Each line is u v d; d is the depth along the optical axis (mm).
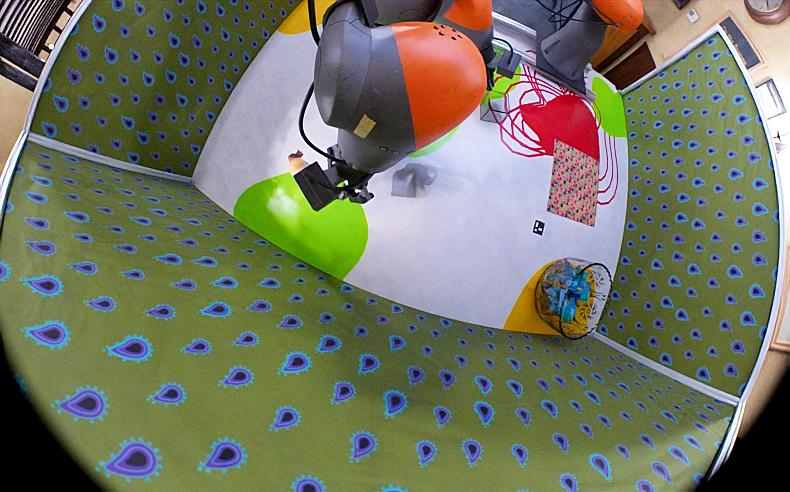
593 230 542
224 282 261
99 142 189
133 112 288
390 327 371
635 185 532
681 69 288
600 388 151
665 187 374
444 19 337
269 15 668
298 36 733
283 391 129
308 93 206
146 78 298
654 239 368
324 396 147
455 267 533
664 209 358
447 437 113
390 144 181
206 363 103
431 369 258
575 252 528
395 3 183
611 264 505
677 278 215
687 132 288
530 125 632
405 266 535
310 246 546
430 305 507
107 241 108
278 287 346
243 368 130
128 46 199
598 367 229
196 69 470
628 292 390
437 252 543
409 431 121
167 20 282
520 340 413
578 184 580
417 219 565
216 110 629
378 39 137
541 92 666
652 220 402
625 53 1130
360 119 157
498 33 734
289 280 396
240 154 612
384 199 578
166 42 316
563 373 239
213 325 162
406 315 449
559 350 349
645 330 239
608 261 510
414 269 533
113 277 83
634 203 516
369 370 222
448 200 577
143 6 184
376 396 172
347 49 126
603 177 587
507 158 605
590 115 649
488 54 416
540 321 478
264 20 658
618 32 1031
